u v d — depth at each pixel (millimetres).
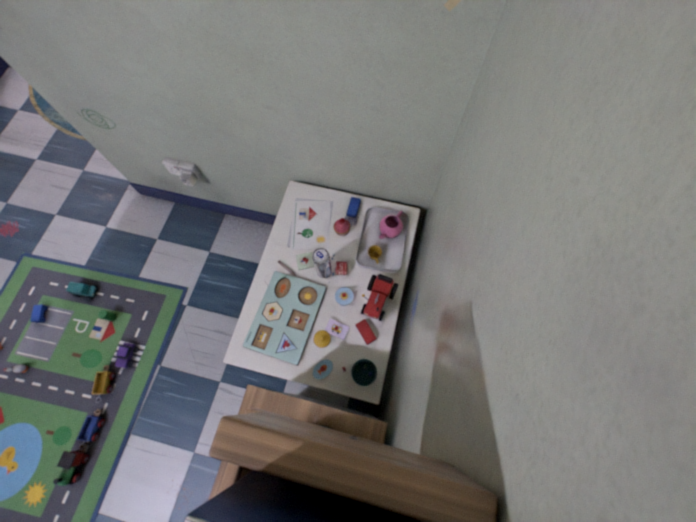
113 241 1975
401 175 1317
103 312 1749
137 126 1462
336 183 1475
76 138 2223
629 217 176
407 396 790
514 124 429
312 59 956
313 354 1243
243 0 855
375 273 1345
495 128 531
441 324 590
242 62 1025
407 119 1063
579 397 181
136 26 1005
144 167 1780
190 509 1532
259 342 1254
